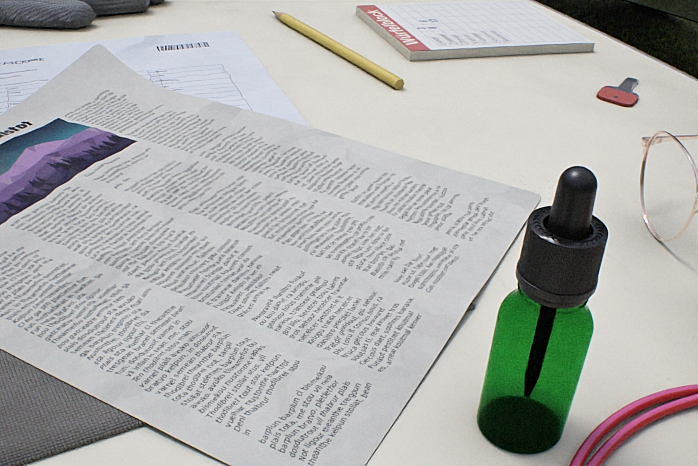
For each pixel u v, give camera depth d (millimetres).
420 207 370
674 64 2794
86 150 395
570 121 469
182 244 332
